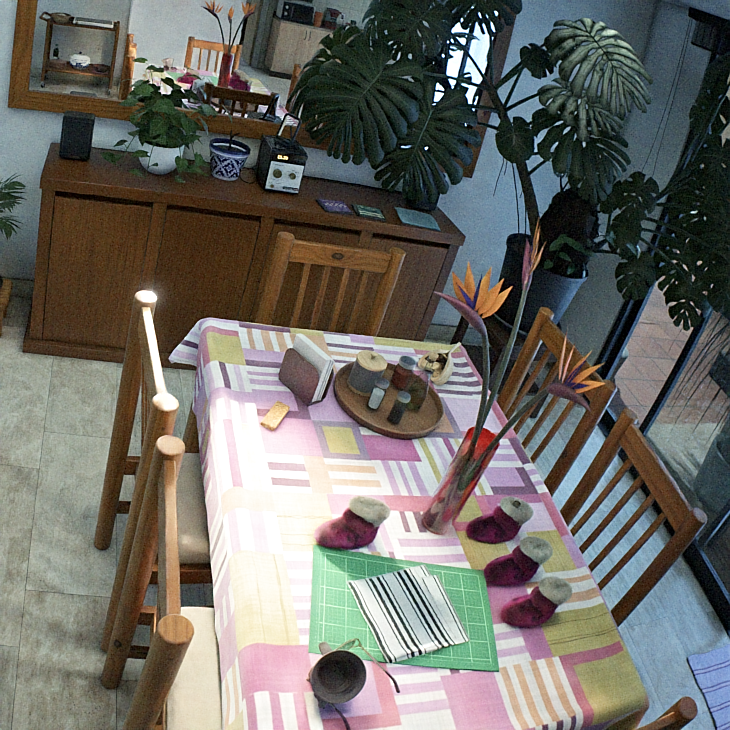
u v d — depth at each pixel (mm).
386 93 2804
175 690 1363
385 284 2373
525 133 2654
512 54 3041
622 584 2224
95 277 3089
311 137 3054
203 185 3014
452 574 1394
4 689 1751
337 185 3304
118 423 1999
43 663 1855
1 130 3246
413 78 2820
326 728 1044
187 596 2156
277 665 1170
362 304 3181
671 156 2805
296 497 1594
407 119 2856
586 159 2343
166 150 2953
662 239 2538
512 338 1381
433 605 1307
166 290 3127
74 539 2317
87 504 2474
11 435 2741
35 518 2376
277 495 1595
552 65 2444
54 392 3023
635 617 2055
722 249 2190
